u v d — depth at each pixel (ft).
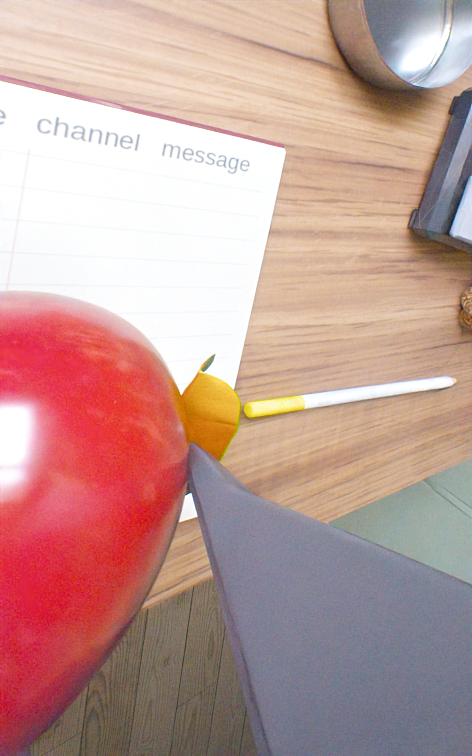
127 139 0.511
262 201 0.630
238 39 0.606
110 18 0.515
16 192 0.461
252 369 0.741
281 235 0.716
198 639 4.299
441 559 3.199
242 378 0.734
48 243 0.488
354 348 0.872
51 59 0.491
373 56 0.653
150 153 0.529
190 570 0.758
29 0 0.469
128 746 4.091
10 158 0.452
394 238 0.869
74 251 0.505
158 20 0.544
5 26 0.463
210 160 0.573
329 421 0.877
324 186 0.744
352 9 0.624
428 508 3.288
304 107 0.689
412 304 0.945
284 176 0.695
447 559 3.162
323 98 0.705
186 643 4.224
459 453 1.191
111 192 0.514
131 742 4.092
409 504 3.424
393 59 0.767
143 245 0.548
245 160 0.601
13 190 0.459
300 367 0.802
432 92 0.841
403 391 0.941
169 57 0.561
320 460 0.886
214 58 0.593
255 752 5.097
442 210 0.822
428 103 0.842
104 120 0.493
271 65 0.642
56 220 0.488
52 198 0.481
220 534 0.188
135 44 0.535
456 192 0.824
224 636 4.485
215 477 0.232
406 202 0.866
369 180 0.798
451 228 0.813
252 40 0.618
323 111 0.710
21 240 0.473
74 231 0.501
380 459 0.998
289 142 0.687
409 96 0.810
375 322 0.890
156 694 4.143
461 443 1.186
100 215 0.513
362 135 0.767
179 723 4.372
